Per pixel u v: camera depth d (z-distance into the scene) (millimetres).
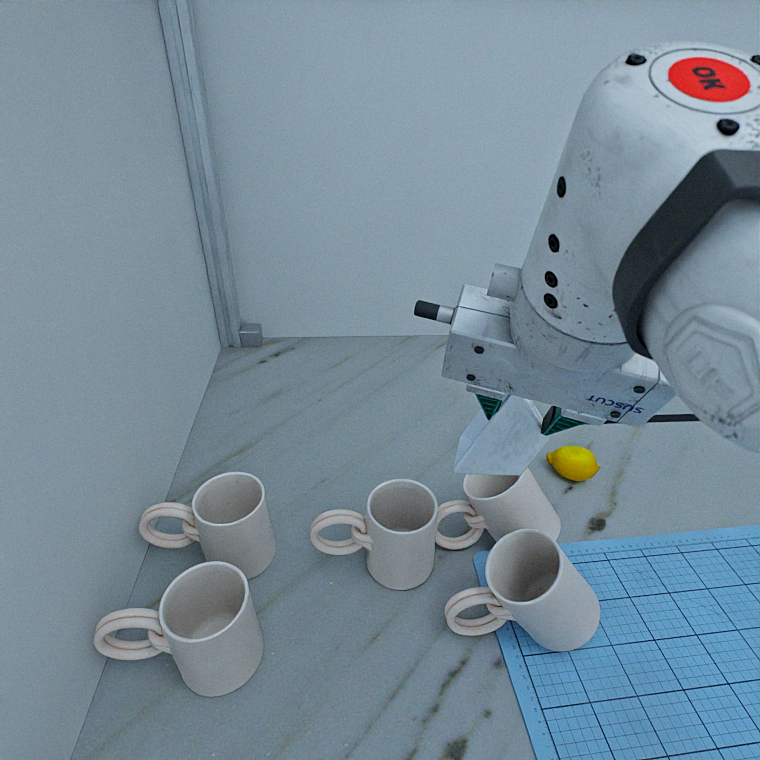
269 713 468
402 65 779
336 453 762
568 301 223
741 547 634
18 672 368
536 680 495
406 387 911
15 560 367
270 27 739
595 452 779
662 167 156
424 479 722
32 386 391
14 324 371
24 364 382
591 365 254
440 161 866
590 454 705
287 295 993
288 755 441
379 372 949
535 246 231
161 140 689
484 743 452
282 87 785
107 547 509
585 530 653
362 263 965
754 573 603
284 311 1013
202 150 793
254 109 800
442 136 843
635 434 817
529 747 451
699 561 615
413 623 544
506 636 531
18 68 382
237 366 953
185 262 785
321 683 491
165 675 493
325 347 1020
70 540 441
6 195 365
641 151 159
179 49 722
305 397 877
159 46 688
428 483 715
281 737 452
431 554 570
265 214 898
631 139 160
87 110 486
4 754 351
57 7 437
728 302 140
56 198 430
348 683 491
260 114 805
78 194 466
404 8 738
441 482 718
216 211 850
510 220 937
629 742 453
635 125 159
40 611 396
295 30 743
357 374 941
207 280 912
